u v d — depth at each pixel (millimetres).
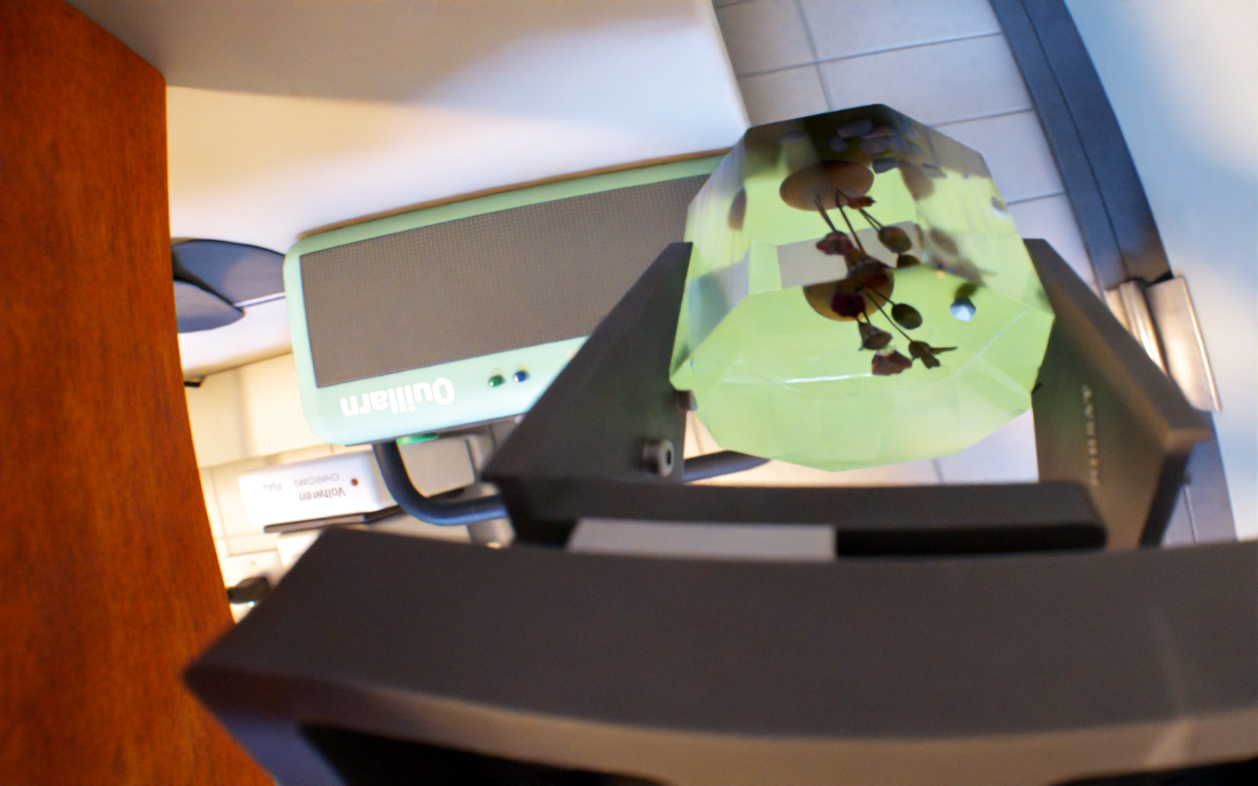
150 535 99
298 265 252
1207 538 483
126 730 86
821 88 535
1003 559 52
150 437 106
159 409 111
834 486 67
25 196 89
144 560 96
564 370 81
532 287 269
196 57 129
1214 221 373
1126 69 417
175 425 116
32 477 81
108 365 99
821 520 62
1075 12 457
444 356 259
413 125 202
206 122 155
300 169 204
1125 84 426
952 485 67
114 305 103
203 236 227
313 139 187
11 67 92
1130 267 506
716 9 544
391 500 361
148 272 116
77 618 82
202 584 110
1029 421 506
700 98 243
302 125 177
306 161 200
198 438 486
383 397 251
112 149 109
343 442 254
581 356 85
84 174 101
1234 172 336
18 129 91
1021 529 61
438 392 256
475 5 150
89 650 83
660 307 110
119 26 114
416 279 260
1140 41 385
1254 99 296
